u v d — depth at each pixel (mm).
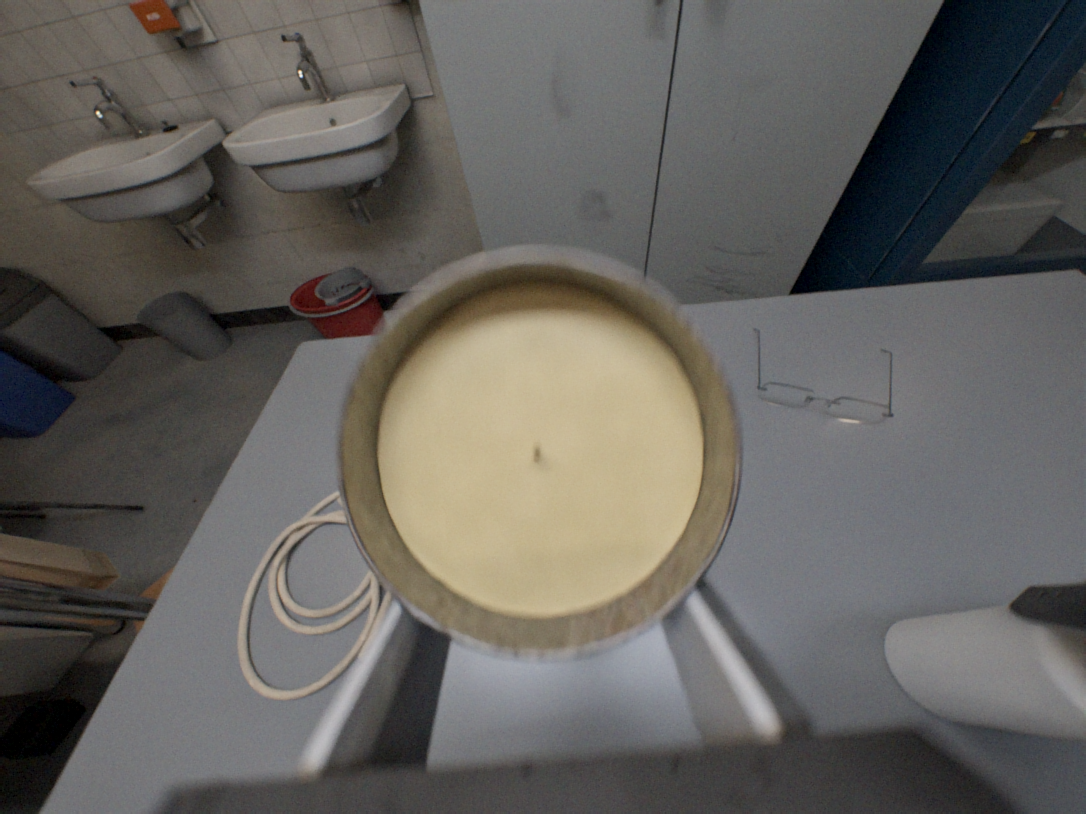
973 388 413
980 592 302
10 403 1538
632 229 901
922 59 772
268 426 519
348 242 1547
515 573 91
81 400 1748
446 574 92
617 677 301
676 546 88
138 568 1185
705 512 83
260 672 336
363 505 84
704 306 549
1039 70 583
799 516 356
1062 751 244
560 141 747
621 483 90
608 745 277
